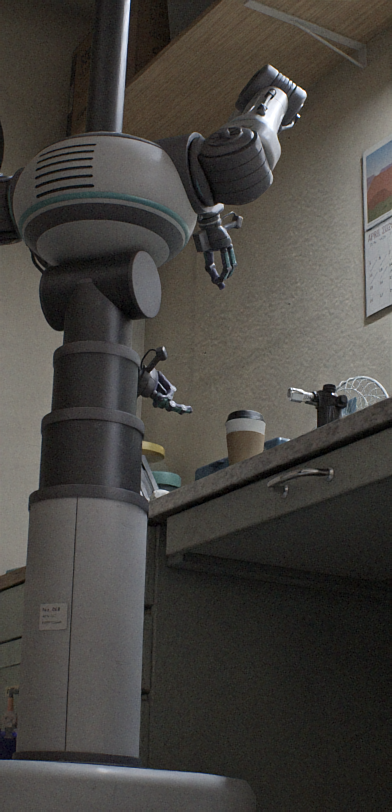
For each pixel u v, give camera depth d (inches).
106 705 62.48
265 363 136.92
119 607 64.32
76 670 62.62
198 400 147.37
